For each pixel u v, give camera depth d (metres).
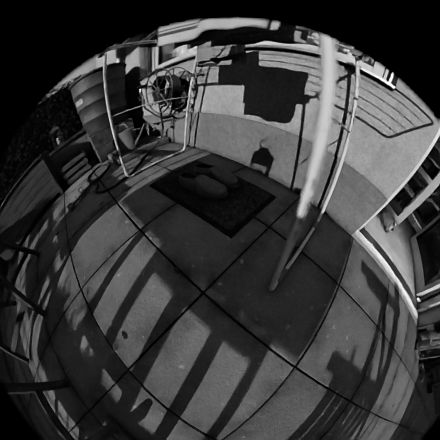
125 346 0.360
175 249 0.515
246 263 0.517
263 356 0.397
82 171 0.741
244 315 0.445
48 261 0.415
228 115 0.550
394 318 0.473
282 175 0.702
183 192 0.622
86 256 0.464
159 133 0.942
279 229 0.596
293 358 0.398
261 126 0.518
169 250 0.511
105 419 0.191
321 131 0.084
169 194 0.628
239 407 0.321
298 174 0.632
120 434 0.175
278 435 0.267
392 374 0.332
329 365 0.386
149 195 0.628
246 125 0.555
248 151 0.703
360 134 0.256
